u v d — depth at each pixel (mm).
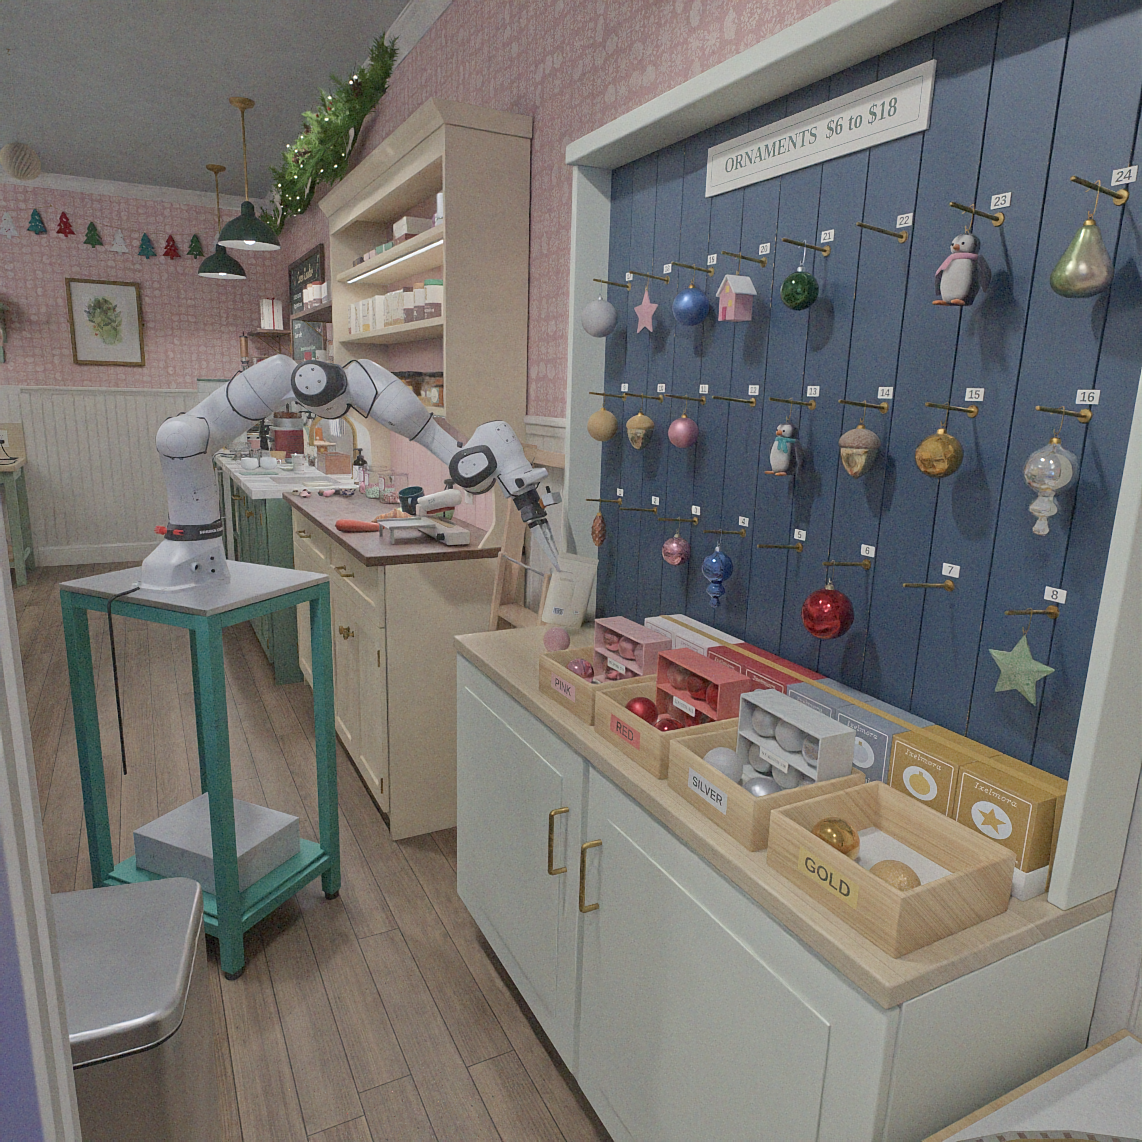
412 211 3205
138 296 5940
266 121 4302
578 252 1859
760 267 1444
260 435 5611
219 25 3152
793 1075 969
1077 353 972
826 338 1320
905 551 1215
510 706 1675
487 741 1799
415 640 2430
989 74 1042
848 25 1103
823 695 1265
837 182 1275
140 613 1810
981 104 1055
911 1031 857
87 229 5725
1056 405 999
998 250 1050
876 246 1219
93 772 2003
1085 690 908
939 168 1116
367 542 2517
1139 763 957
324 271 4785
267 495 3609
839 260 1284
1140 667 913
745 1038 1047
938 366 1141
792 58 1214
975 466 1103
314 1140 1526
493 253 2303
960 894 893
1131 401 924
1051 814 964
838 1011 899
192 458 1818
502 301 2344
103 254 5817
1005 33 1020
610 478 1963
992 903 928
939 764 1061
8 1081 146
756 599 1523
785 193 1376
